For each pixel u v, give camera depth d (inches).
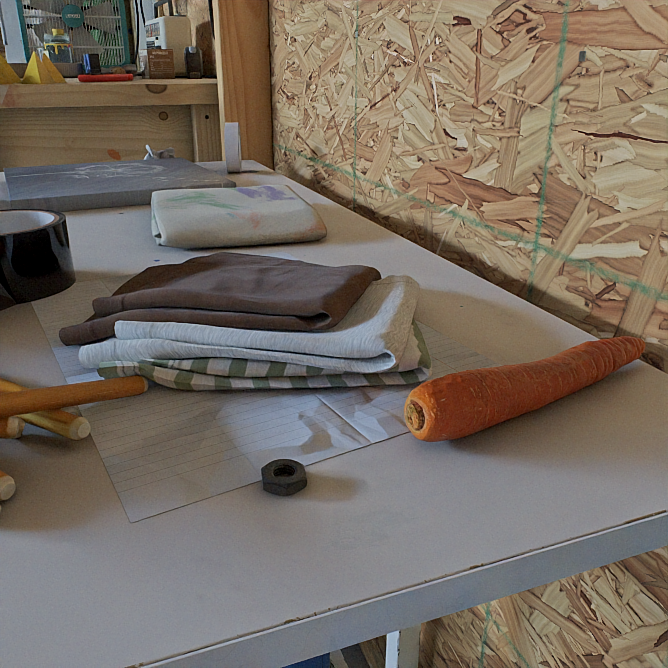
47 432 11.34
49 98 42.66
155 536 8.85
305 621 7.52
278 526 9.04
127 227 25.52
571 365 12.20
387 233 24.63
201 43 65.68
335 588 7.97
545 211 19.84
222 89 43.94
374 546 8.67
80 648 7.15
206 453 10.71
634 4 15.74
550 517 9.22
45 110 45.34
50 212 19.25
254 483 9.97
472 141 22.99
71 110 45.91
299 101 39.86
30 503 9.51
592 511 9.34
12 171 34.17
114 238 23.91
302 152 40.66
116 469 10.29
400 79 27.35
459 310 16.95
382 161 30.07
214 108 47.85
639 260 16.67
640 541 9.31
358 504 9.49
